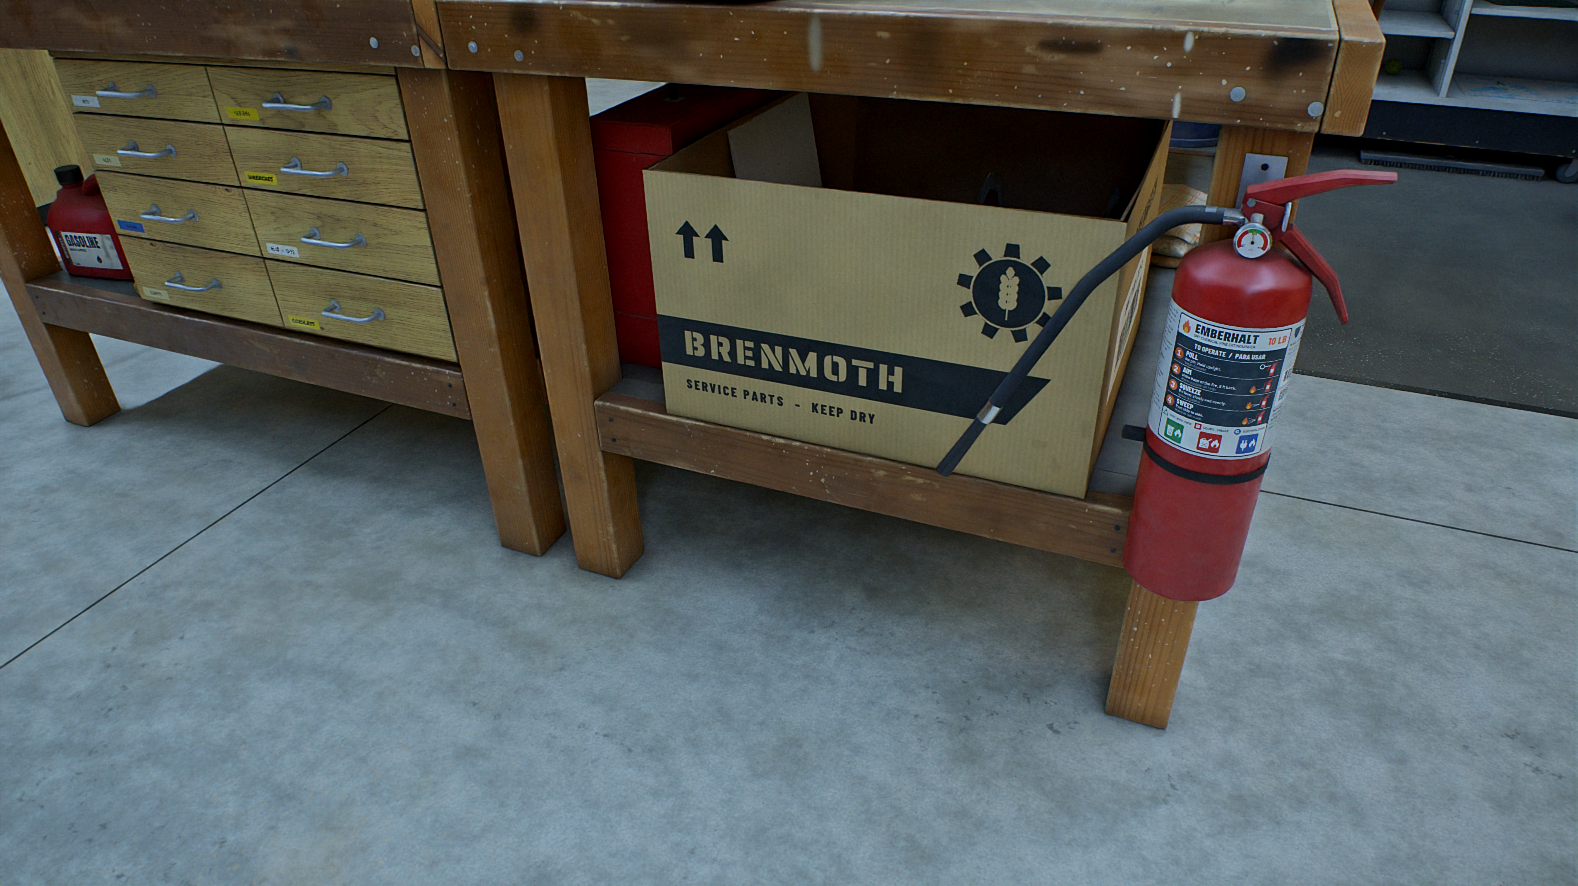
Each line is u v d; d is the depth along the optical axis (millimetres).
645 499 1944
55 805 1343
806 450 1421
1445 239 3003
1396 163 3630
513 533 1790
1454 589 1650
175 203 1725
